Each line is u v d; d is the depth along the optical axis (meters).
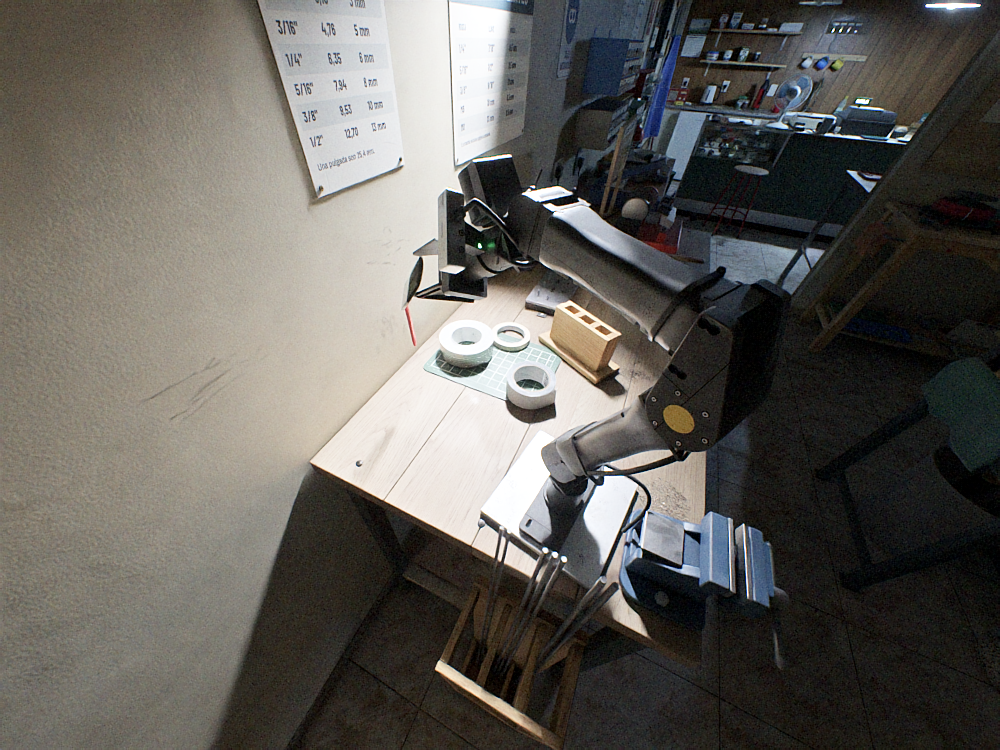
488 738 1.018
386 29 0.496
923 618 1.274
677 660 0.479
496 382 0.806
